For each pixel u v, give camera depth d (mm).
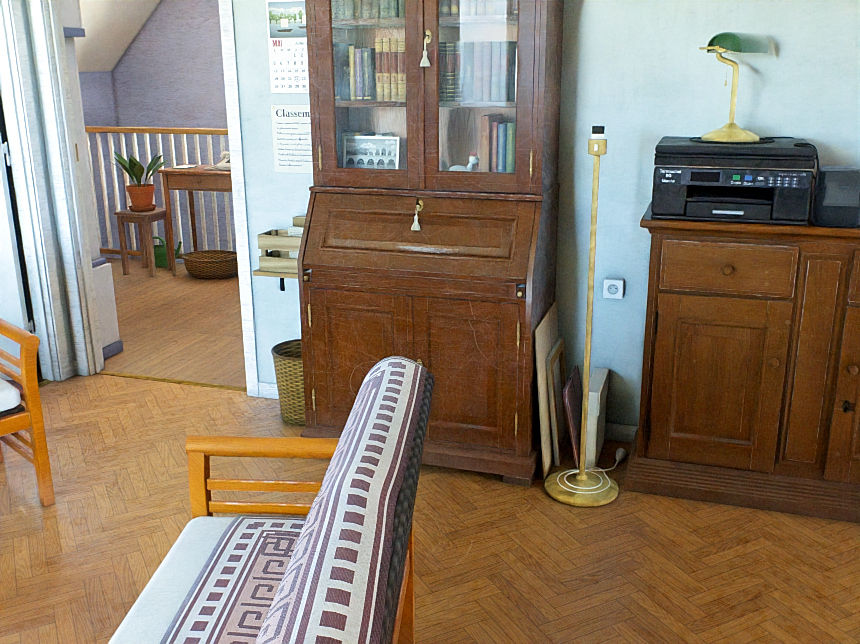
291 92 3393
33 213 3826
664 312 2770
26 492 2987
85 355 4077
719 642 2186
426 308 2948
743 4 2815
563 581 2449
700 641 2191
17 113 3706
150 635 1546
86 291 4022
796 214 2561
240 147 3520
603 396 3138
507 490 2974
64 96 3783
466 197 2929
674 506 2857
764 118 2887
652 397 2860
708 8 2850
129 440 3396
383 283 2975
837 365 2666
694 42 2891
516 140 2843
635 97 2998
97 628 2260
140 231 6212
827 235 2543
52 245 3911
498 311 2869
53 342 3993
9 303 3923
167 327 4861
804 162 2516
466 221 2928
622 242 3149
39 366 4192
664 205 2674
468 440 3037
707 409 2814
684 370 2807
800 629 2234
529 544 2639
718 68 2890
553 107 2948
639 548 2612
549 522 2764
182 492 2978
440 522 2769
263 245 3460
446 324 2947
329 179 3091
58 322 3988
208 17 6879
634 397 3295
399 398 1614
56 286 3957
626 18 2937
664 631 2230
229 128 3512
